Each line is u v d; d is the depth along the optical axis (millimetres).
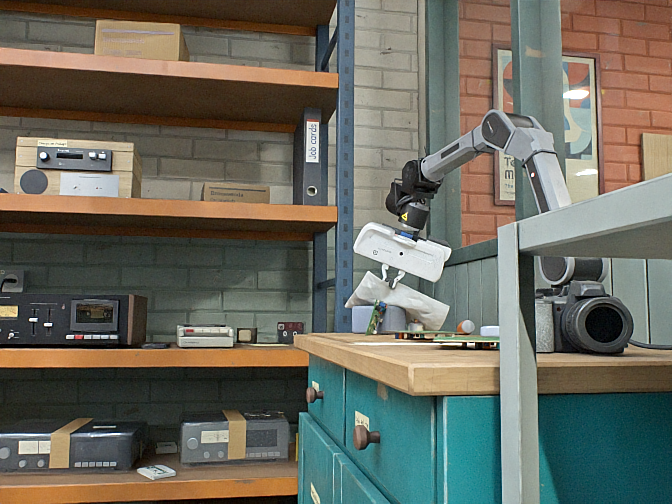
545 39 1547
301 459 1383
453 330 1932
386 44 2350
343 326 1703
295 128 2202
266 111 2066
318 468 1157
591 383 614
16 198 1586
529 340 571
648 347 861
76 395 2034
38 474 1637
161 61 1687
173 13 2152
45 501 1527
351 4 1802
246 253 2177
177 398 2085
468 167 2359
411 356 684
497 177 2356
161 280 2116
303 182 1849
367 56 2329
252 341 1951
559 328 783
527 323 572
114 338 1587
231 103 1991
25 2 2079
